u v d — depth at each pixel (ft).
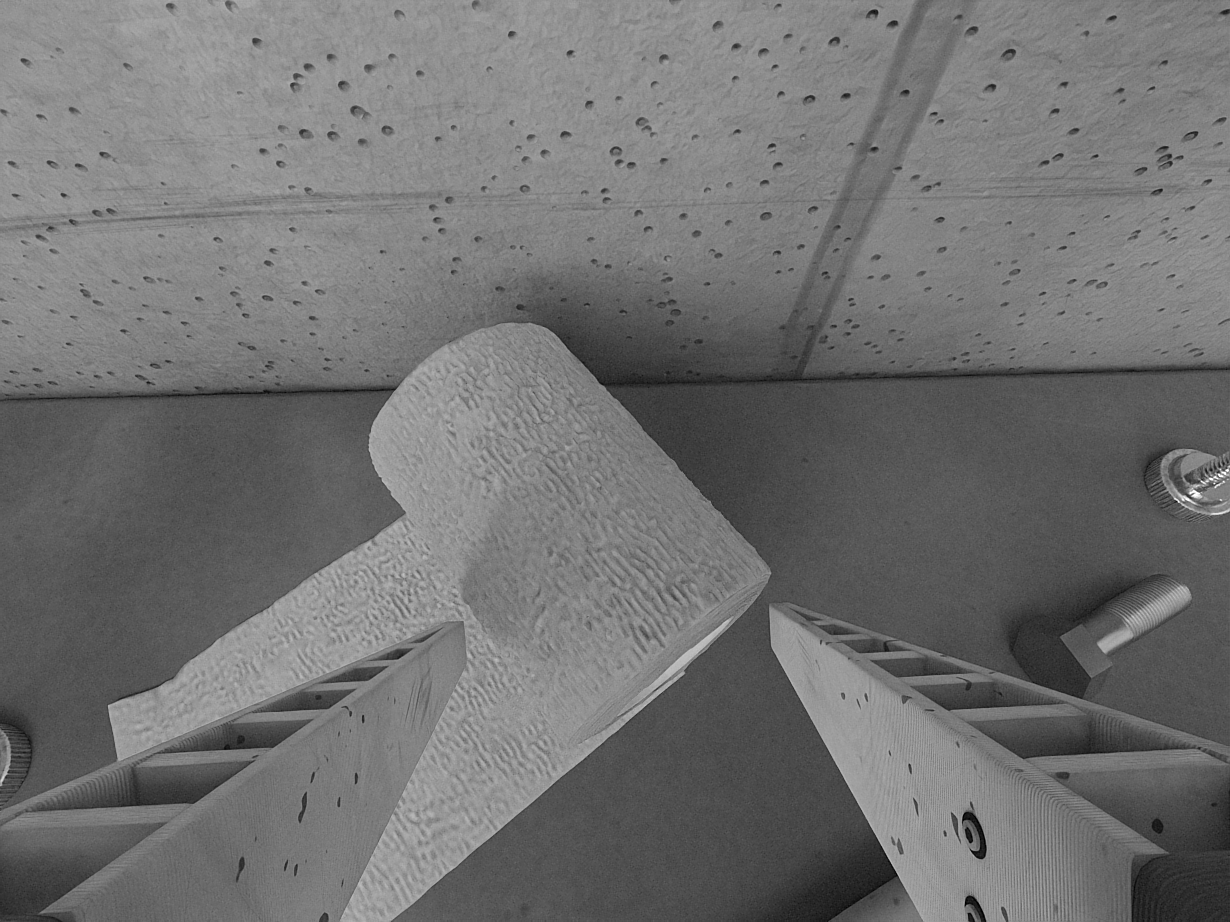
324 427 0.610
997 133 0.408
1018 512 0.576
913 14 0.342
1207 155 0.428
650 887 0.451
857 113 0.392
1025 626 0.499
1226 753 0.171
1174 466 0.570
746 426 0.613
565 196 0.441
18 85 0.360
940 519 0.573
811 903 0.447
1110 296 0.555
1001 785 0.172
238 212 0.444
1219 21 0.351
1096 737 0.206
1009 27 0.350
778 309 0.556
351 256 0.484
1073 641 0.470
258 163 0.410
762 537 0.564
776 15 0.340
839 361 0.629
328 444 0.602
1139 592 0.513
